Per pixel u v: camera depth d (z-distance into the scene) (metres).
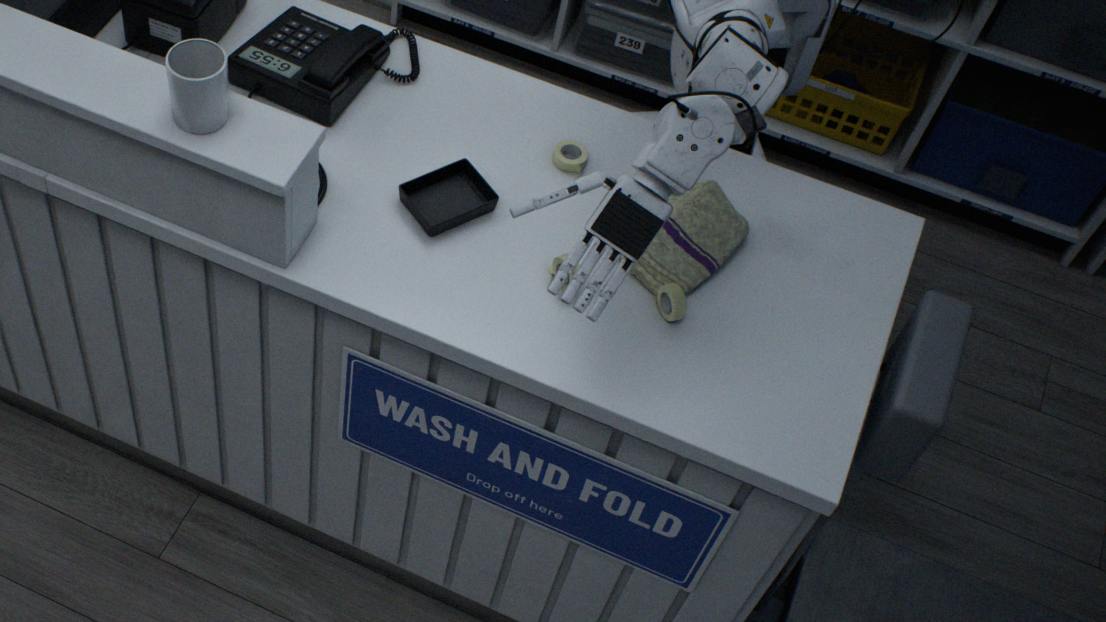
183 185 1.922
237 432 2.458
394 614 2.658
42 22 1.958
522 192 2.083
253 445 2.469
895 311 1.984
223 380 2.330
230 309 2.139
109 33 2.243
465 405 2.038
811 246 2.049
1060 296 3.222
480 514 2.285
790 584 2.684
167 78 1.904
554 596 2.410
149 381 2.459
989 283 3.234
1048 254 3.298
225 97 1.818
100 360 2.483
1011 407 3.025
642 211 1.599
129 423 2.637
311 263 1.980
